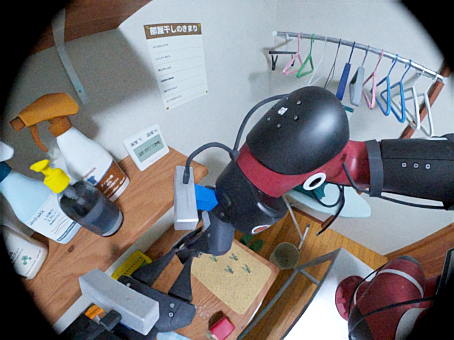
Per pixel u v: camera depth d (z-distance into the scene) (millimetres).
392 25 299
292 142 122
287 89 829
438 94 303
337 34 474
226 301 441
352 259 530
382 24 324
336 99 111
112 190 241
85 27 116
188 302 165
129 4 104
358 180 188
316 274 1080
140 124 352
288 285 1044
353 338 170
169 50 308
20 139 129
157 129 296
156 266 208
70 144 155
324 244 1265
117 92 264
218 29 383
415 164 116
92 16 95
